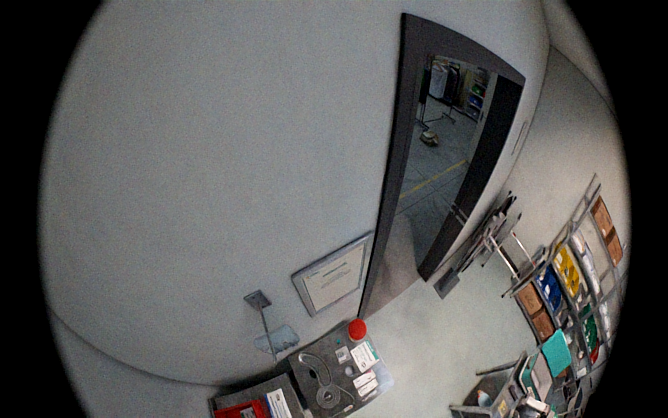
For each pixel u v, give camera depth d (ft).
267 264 1.263
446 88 11.451
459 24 0.696
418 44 0.700
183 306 1.049
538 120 3.426
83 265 0.320
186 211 0.711
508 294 5.833
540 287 4.070
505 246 6.767
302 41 0.550
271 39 0.495
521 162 4.891
